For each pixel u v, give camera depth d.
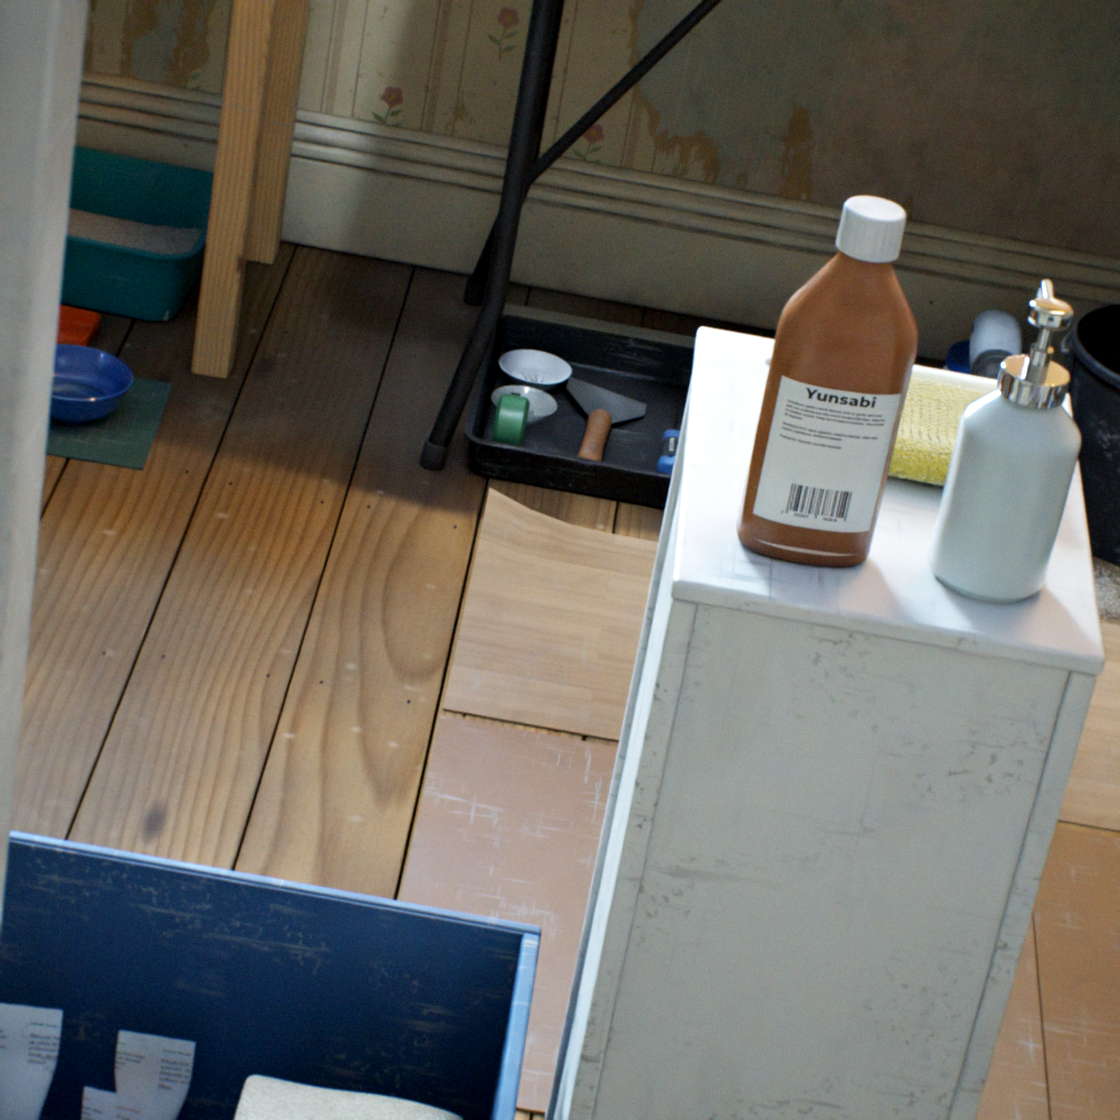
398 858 3.122
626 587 3.652
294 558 3.595
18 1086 2.582
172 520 3.625
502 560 3.650
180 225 4.253
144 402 3.856
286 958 2.600
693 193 4.258
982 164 4.217
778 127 4.216
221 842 3.097
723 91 4.199
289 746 3.262
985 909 2.089
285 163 4.190
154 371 3.937
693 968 2.128
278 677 3.373
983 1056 2.135
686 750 2.052
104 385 3.837
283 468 3.774
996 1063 2.983
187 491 3.689
